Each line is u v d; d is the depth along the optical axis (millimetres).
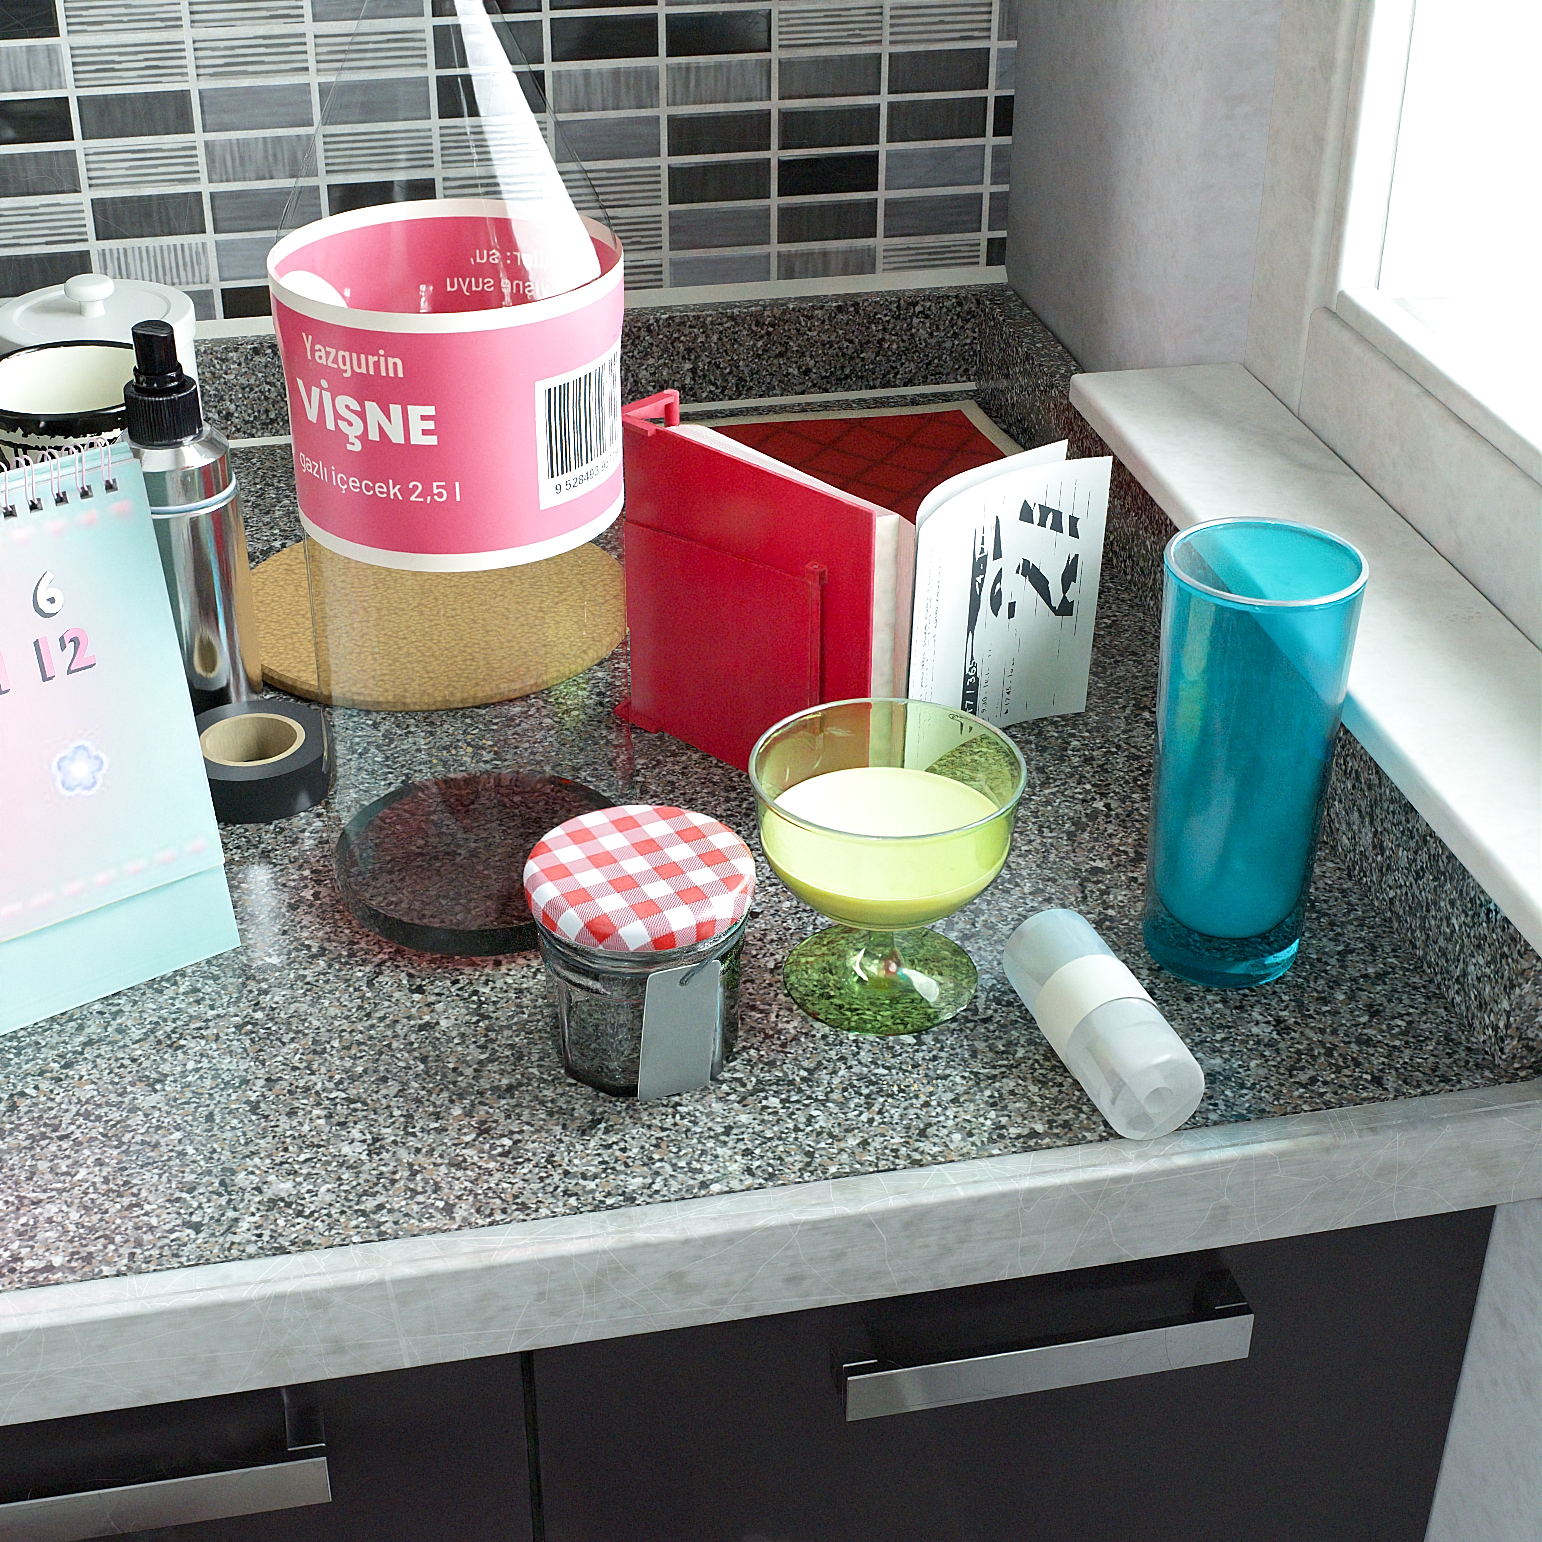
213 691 948
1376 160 942
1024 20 1203
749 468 871
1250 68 987
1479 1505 870
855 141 1226
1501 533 842
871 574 848
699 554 904
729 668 917
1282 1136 749
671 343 1240
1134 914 856
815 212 1241
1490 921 774
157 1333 687
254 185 1173
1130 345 1103
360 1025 798
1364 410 939
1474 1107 762
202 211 1174
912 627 905
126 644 781
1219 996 814
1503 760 755
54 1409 693
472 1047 788
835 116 1218
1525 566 828
